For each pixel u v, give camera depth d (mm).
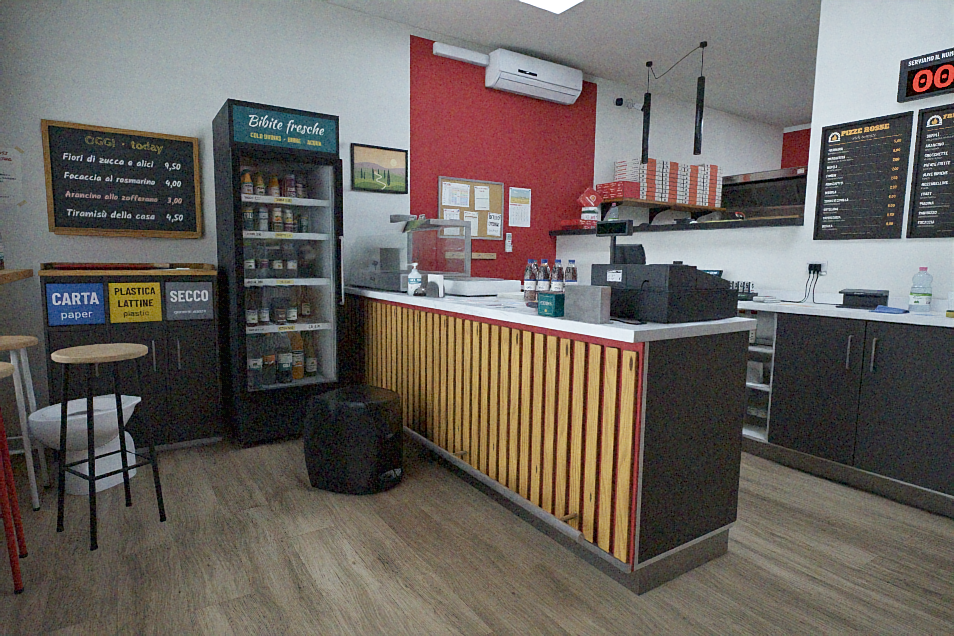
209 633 1625
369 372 3612
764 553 2115
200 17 3365
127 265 3202
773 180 5751
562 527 1880
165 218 3363
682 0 3670
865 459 2654
